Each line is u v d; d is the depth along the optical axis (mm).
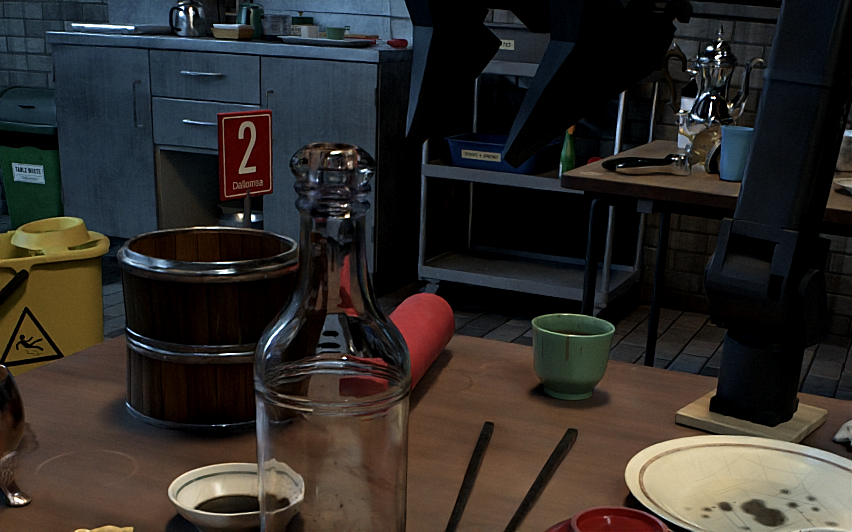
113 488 682
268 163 981
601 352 864
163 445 749
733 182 2112
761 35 3728
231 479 670
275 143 3836
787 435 810
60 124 4126
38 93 4453
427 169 3713
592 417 850
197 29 3928
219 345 752
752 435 814
